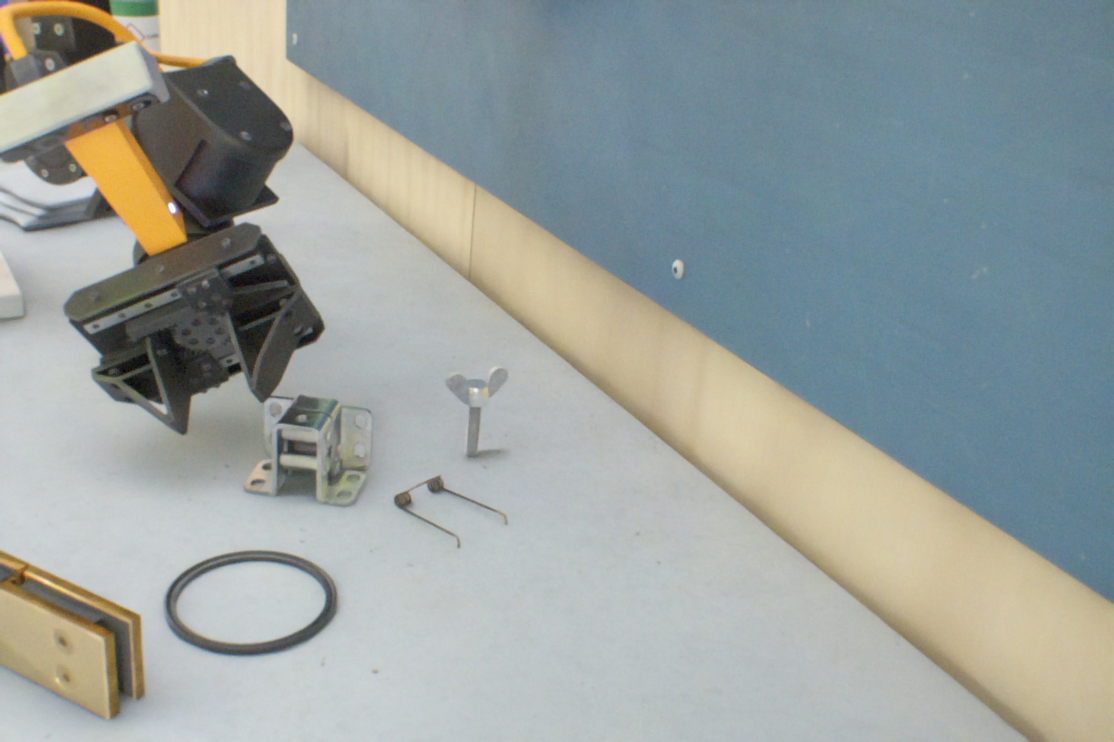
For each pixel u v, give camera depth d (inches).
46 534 23.14
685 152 27.36
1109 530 18.66
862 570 24.61
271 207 43.54
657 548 24.87
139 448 26.54
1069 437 19.10
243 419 28.28
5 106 22.54
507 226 37.03
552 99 32.47
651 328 30.53
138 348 25.10
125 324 25.10
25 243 37.62
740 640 22.23
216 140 24.84
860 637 22.69
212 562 22.61
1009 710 21.60
